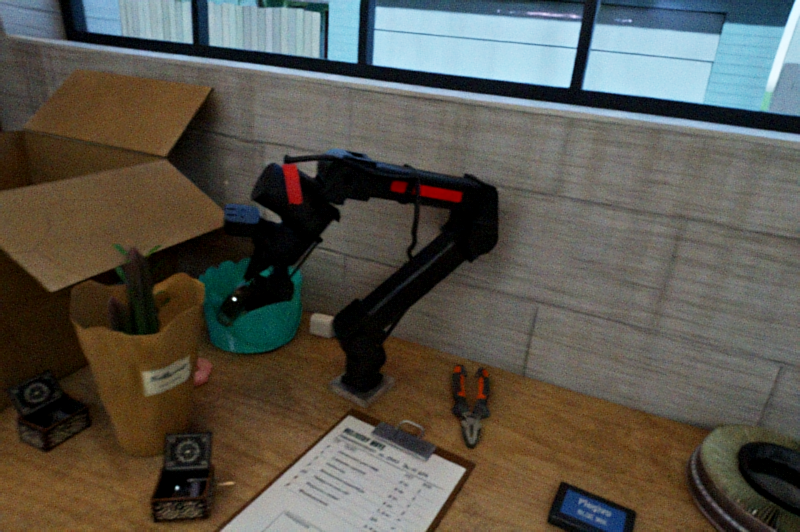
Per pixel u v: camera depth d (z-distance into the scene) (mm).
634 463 823
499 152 912
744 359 866
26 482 683
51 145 1086
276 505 679
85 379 881
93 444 749
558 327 971
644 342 920
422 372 996
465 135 925
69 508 651
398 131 970
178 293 774
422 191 806
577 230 903
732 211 806
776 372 853
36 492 670
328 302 1156
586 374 979
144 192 891
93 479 693
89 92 1125
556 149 875
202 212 940
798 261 793
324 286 1146
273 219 1142
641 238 868
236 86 1073
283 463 754
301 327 1108
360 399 882
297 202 733
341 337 844
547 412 921
